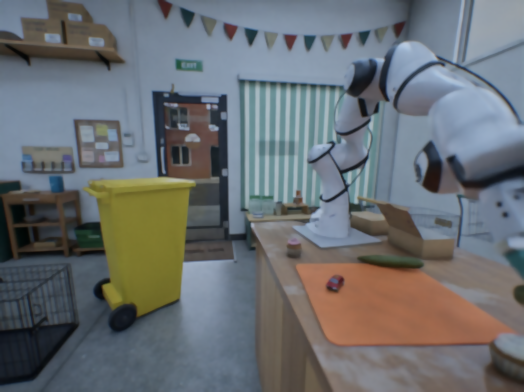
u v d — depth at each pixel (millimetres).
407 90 497
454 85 455
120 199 1520
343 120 810
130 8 2785
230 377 1282
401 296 542
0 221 2669
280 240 929
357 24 3241
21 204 2671
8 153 2870
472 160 269
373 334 422
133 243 1626
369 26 3271
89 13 2746
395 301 522
